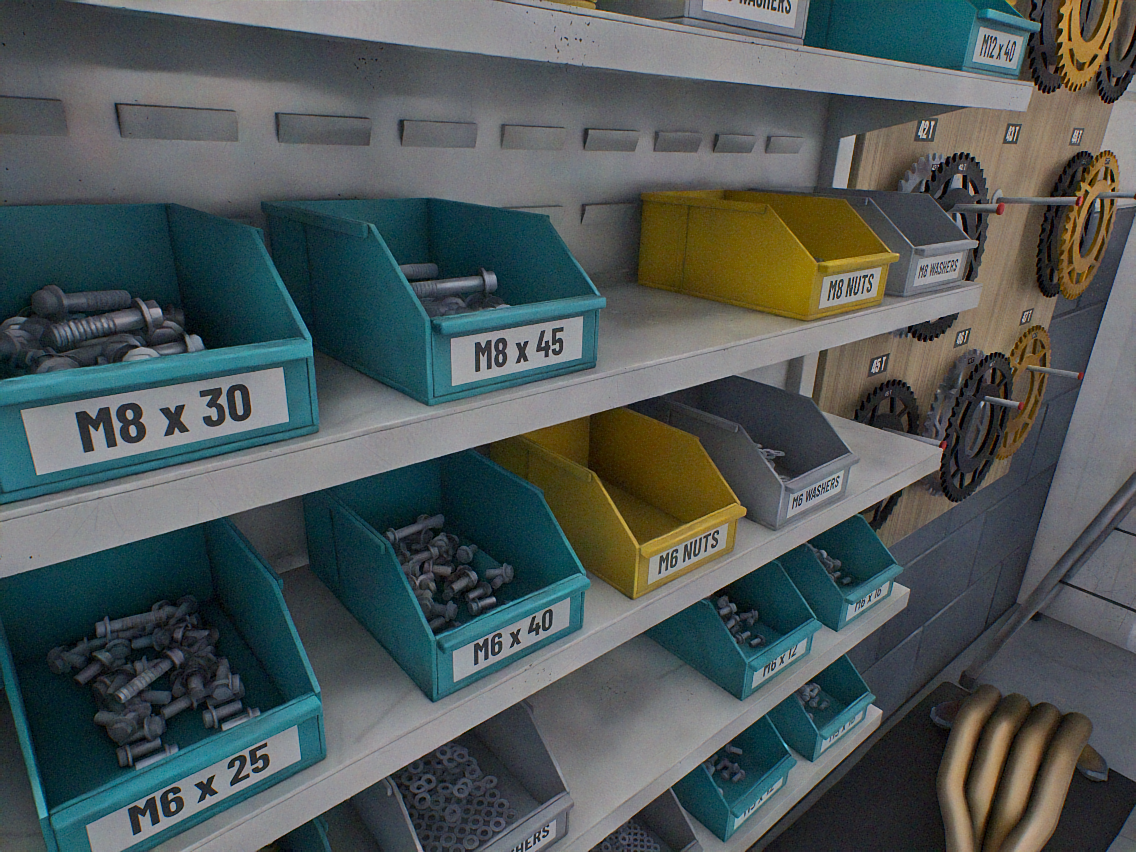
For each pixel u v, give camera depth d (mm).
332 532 450
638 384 410
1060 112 1131
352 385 356
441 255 480
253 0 235
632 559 472
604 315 515
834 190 742
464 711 396
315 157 440
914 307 607
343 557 448
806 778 769
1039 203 1034
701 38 364
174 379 257
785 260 518
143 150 384
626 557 476
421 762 524
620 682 651
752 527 579
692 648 665
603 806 531
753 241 534
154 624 408
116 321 291
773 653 632
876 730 1521
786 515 577
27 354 301
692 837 655
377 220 460
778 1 397
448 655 386
